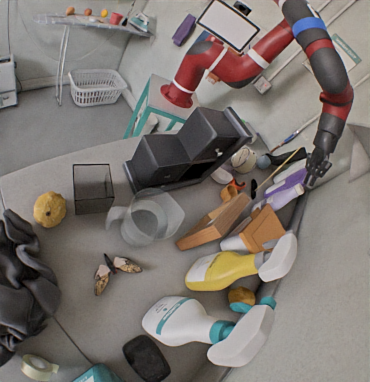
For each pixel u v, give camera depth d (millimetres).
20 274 180
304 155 805
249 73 614
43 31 835
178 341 201
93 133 1470
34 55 973
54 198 255
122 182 417
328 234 474
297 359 186
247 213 625
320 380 117
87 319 239
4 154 910
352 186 585
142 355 238
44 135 1179
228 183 639
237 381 209
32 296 181
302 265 447
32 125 1139
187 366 272
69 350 189
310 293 323
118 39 1437
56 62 1216
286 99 885
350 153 730
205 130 357
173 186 475
